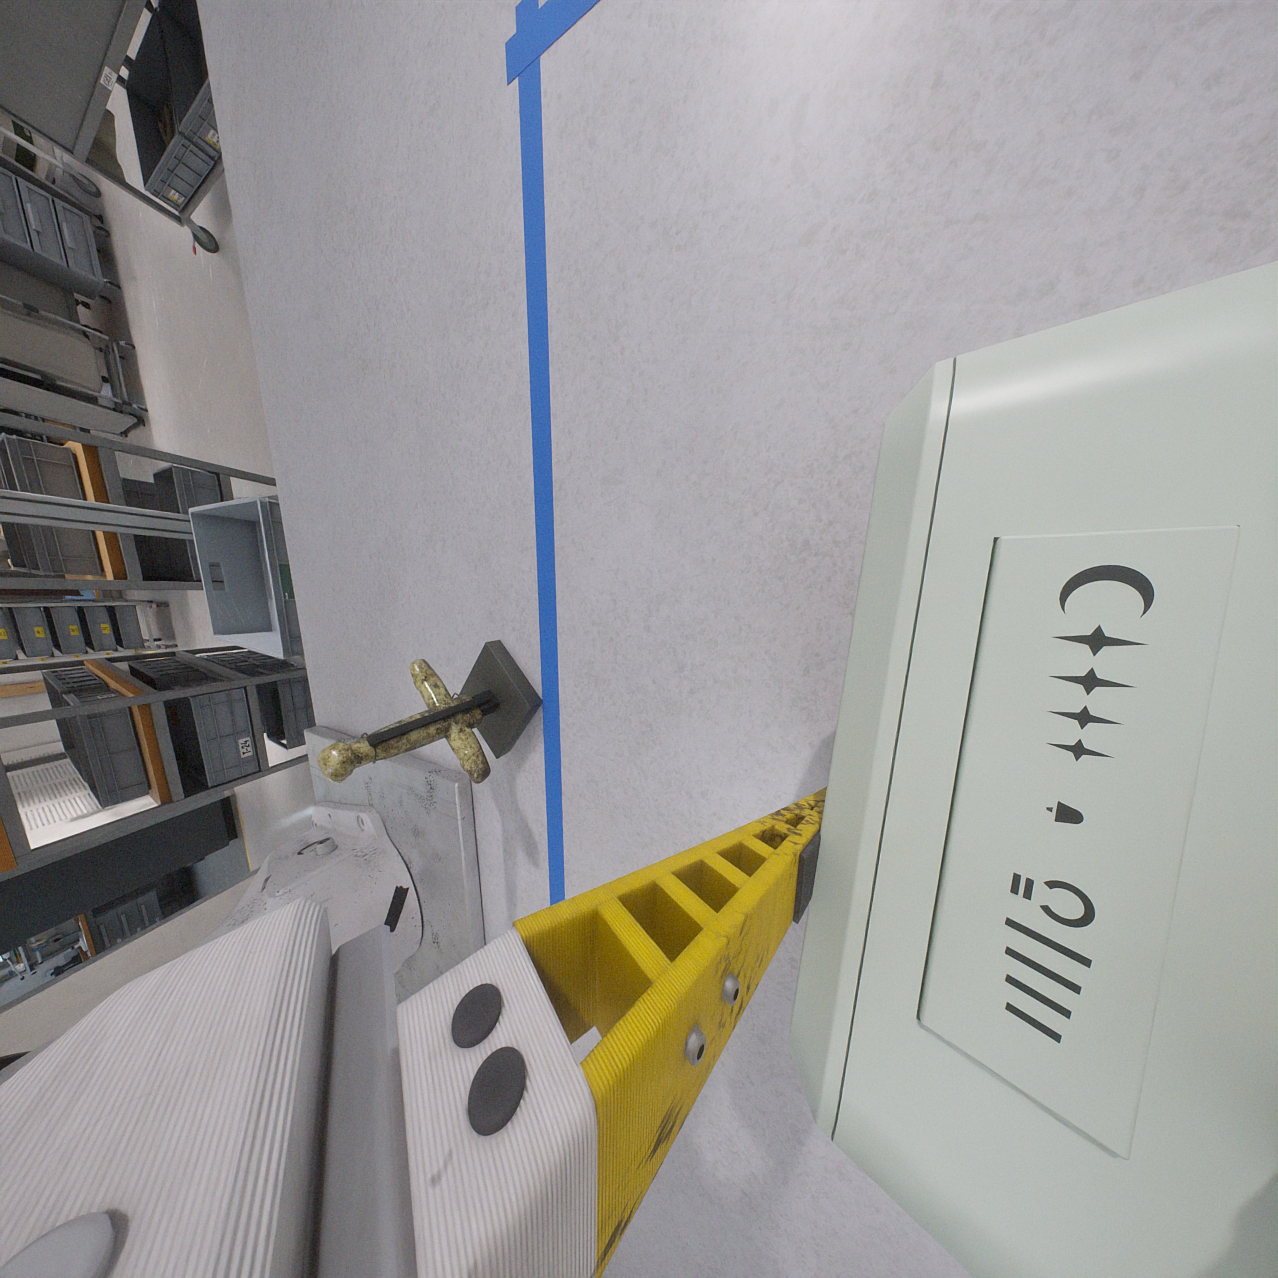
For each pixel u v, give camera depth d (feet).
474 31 0.634
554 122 0.592
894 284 0.431
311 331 1.002
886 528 0.183
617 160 0.555
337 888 0.988
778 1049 0.664
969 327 0.407
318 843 1.087
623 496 0.638
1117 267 0.354
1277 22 0.297
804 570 0.522
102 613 10.306
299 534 1.215
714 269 0.517
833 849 0.189
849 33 0.416
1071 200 0.360
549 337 0.658
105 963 5.970
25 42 4.026
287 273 1.013
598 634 0.708
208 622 9.874
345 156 0.832
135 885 9.866
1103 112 0.344
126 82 5.343
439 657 0.959
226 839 11.527
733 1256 0.796
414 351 0.825
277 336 1.088
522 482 0.738
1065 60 0.349
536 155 0.615
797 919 0.184
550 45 0.575
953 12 0.377
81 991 5.564
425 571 0.930
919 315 0.425
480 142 0.662
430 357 0.805
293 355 1.063
